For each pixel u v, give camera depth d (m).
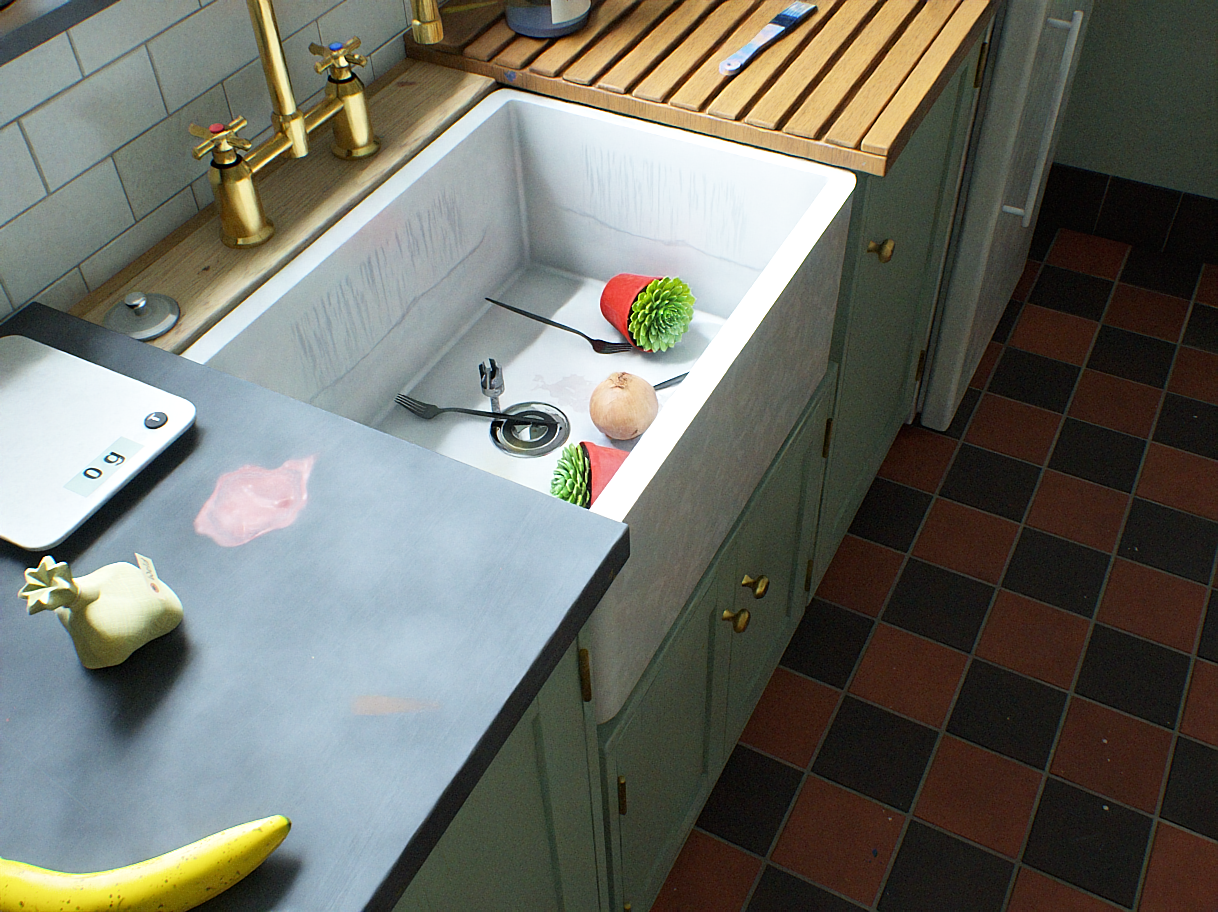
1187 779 1.707
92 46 1.052
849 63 1.361
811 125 1.268
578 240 1.492
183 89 1.160
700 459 1.069
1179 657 1.854
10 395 0.962
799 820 1.678
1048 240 2.631
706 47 1.397
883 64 1.358
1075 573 1.975
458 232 1.387
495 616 0.816
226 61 1.199
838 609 1.935
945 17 1.436
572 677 0.943
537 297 1.505
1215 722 1.772
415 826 0.708
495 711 0.763
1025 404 2.268
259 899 0.679
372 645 0.801
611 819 1.185
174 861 0.661
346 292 1.231
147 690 0.781
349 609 0.823
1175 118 2.401
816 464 1.532
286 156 1.209
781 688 1.832
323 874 0.689
